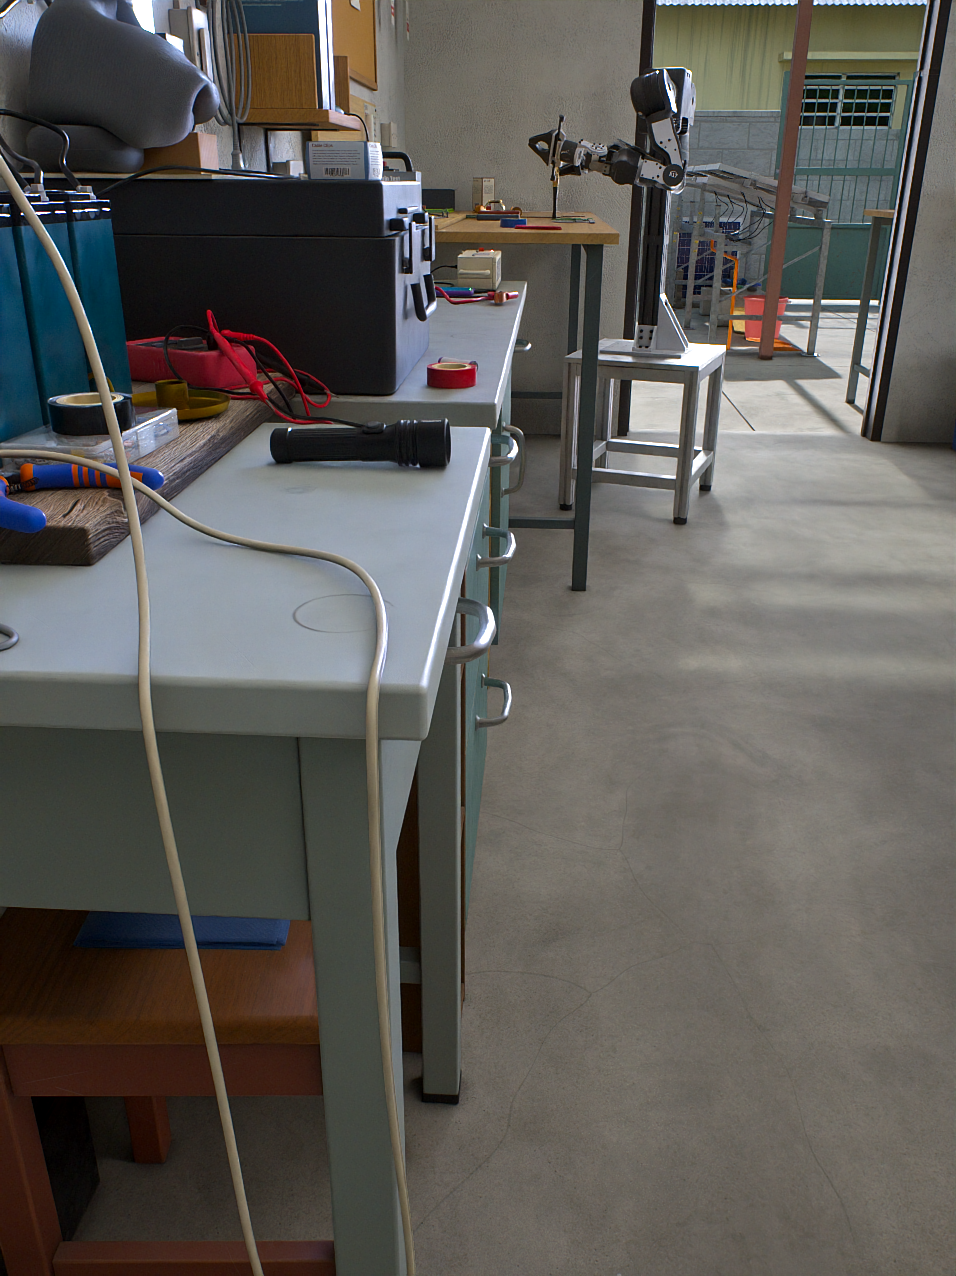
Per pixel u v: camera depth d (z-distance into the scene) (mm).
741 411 4749
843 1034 1271
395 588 557
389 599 542
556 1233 1027
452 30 3728
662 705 2068
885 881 1551
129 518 491
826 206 6034
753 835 1658
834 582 2715
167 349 953
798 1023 1287
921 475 3724
